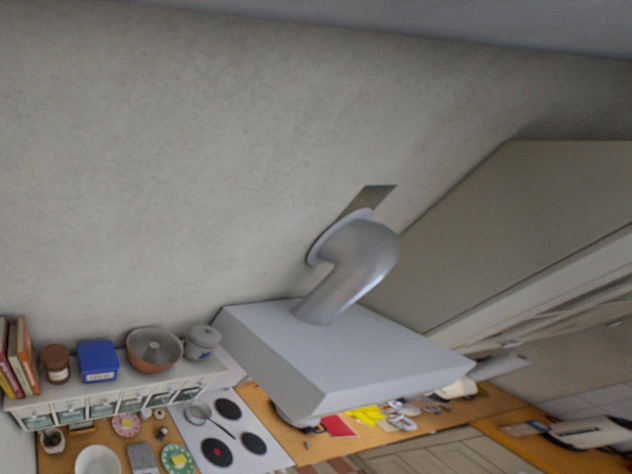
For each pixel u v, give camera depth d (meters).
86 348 0.725
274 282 0.756
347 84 0.382
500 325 0.736
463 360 0.604
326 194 0.537
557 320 0.837
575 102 0.486
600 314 0.902
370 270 0.570
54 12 0.271
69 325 0.716
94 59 0.306
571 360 1.285
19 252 0.495
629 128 0.565
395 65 0.375
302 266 0.722
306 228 0.605
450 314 0.632
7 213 0.431
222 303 0.788
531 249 0.514
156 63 0.320
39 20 0.273
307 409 0.566
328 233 0.620
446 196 0.609
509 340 0.922
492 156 0.541
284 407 0.625
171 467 1.114
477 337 0.795
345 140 0.451
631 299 0.821
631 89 0.488
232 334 0.768
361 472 1.918
